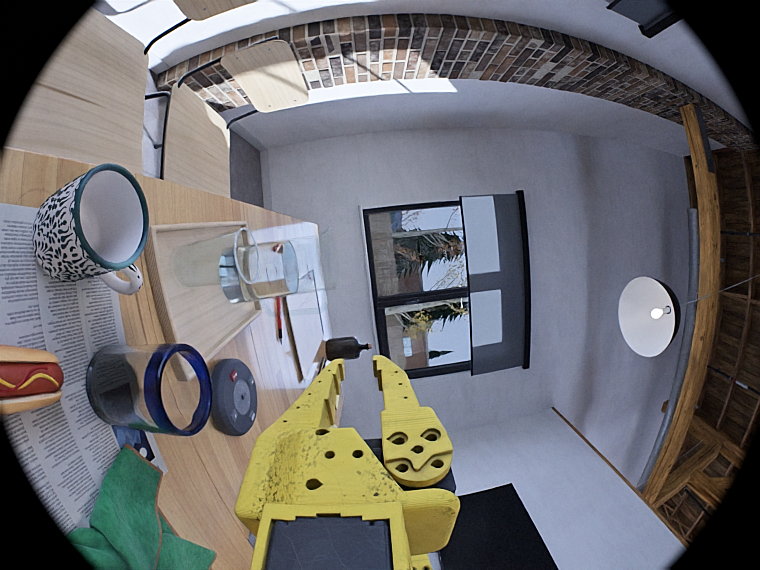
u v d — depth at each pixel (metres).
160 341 0.293
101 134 0.379
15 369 0.080
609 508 1.427
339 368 0.148
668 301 1.308
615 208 2.744
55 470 0.097
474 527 1.657
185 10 0.395
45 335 0.128
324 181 2.640
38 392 0.098
